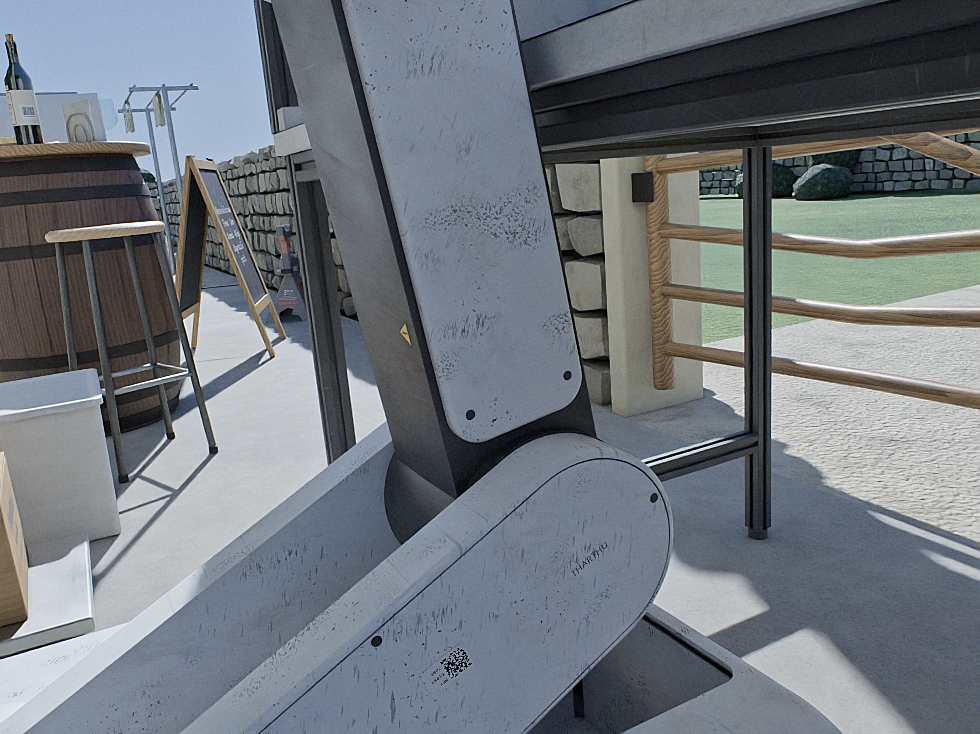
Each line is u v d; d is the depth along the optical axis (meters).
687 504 1.727
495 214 0.441
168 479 2.158
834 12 0.301
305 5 0.417
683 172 2.322
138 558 1.685
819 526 1.572
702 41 0.353
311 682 0.391
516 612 0.444
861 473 1.821
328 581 0.556
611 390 2.425
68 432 1.721
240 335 4.352
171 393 2.794
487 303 0.448
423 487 0.509
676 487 1.822
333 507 0.548
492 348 0.454
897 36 0.284
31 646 1.239
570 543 0.454
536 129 0.453
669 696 0.618
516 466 0.455
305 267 1.039
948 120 1.063
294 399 2.893
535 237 0.456
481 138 0.429
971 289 3.940
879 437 2.037
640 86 0.407
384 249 0.436
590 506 0.456
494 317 0.452
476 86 0.423
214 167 3.867
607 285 2.343
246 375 3.352
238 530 1.787
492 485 0.451
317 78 0.437
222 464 2.244
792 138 1.292
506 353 0.459
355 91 0.400
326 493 0.544
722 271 5.560
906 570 1.381
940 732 0.992
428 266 0.427
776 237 1.857
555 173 2.584
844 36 0.301
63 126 4.858
